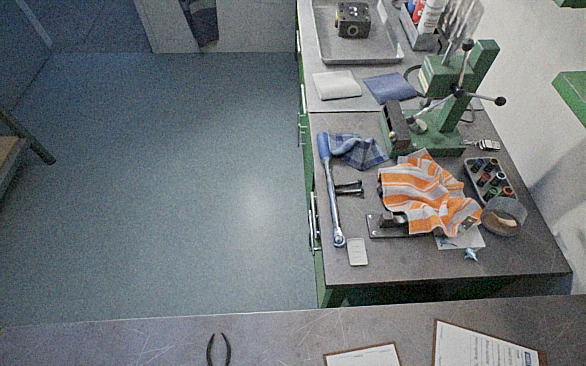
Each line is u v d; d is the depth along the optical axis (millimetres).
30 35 2455
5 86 2237
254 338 708
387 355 694
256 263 1732
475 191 940
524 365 693
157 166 2067
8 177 1719
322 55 1285
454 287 1394
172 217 1867
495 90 1091
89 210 1873
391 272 802
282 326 723
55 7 3050
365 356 691
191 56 2714
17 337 694
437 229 861
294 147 2194
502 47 1051
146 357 680
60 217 1842
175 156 2117
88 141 2162
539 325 743
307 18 1440
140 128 2243
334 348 702
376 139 1048
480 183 941
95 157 2089
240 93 2477
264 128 2282
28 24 2440
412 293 1491
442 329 727
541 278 920
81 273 1668
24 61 2395
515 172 992
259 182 2025
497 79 1079
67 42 2760
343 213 891
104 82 2496
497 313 755
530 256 838
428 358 697
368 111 1126
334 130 1064
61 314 1556
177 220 1858
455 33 1326
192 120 2302
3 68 2226
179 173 2042
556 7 850
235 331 714
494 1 1085
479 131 1085
